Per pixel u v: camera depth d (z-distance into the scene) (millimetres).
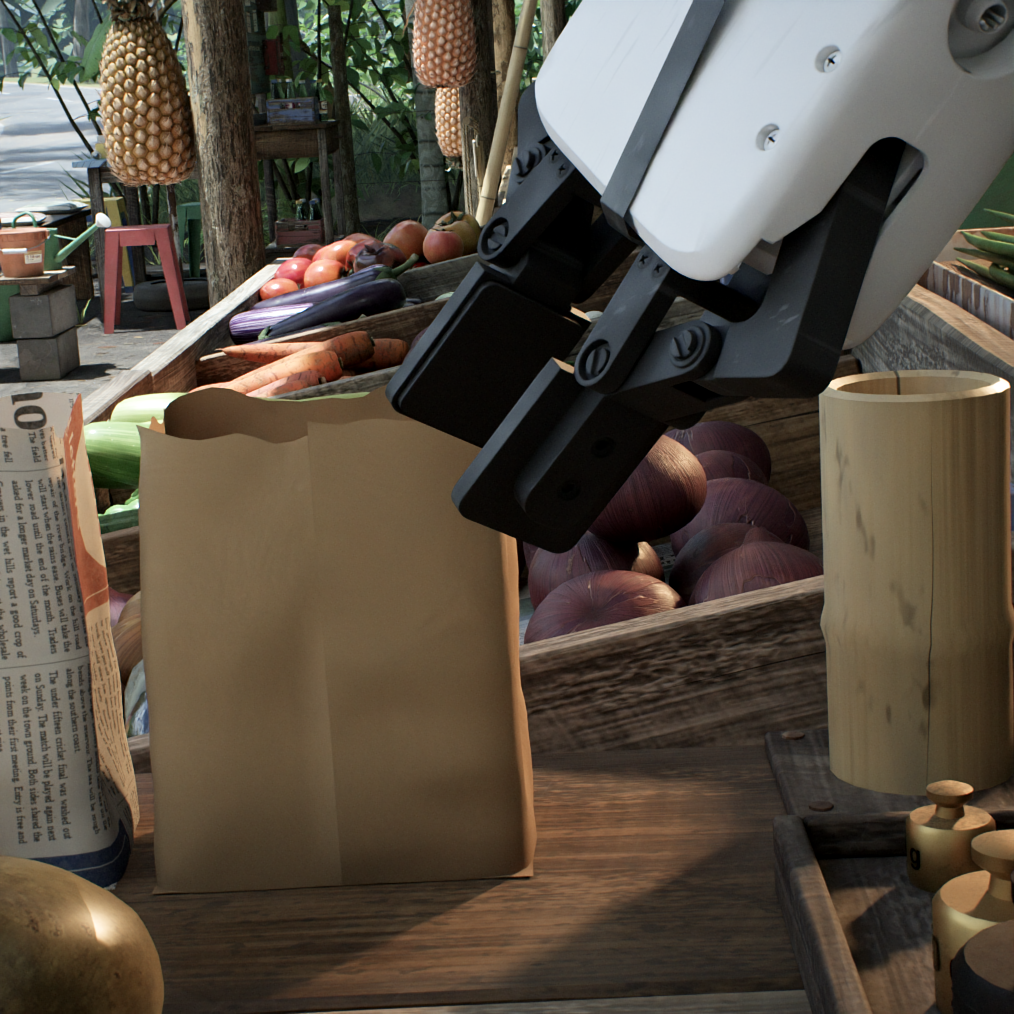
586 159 459
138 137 2898
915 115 410
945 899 485
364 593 596
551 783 695
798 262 417
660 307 437
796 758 682
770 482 1202
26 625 605
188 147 2940
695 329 430
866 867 579
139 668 831
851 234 417
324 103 11474
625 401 447
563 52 479
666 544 1199
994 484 632
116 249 9103
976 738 642
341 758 607
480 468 456
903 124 410
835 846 585
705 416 1195
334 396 1501
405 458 590
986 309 1015
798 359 411
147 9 2909
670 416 451
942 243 430
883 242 423
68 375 7877
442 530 593
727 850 629
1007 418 635
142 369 1915
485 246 492
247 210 2920
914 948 527
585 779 697
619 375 440
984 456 626
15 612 604
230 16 2867
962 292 1071
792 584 760
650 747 759
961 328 928
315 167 14052
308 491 591
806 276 414
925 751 641
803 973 531
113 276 9113
